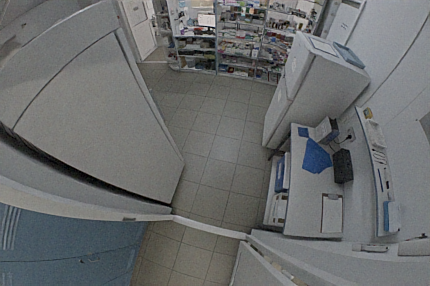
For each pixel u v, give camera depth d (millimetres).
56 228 423
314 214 858
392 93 529
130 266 1137
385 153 576
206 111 2444
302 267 385
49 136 313
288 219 860
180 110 2469
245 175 1888
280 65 2523
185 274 1268
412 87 354
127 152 781
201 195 1768
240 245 1384
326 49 844
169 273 1265
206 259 1371
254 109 2458
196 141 2156
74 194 416
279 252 670
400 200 386
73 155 427
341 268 259
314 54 769
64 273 381
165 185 1443
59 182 347
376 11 455
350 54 880
